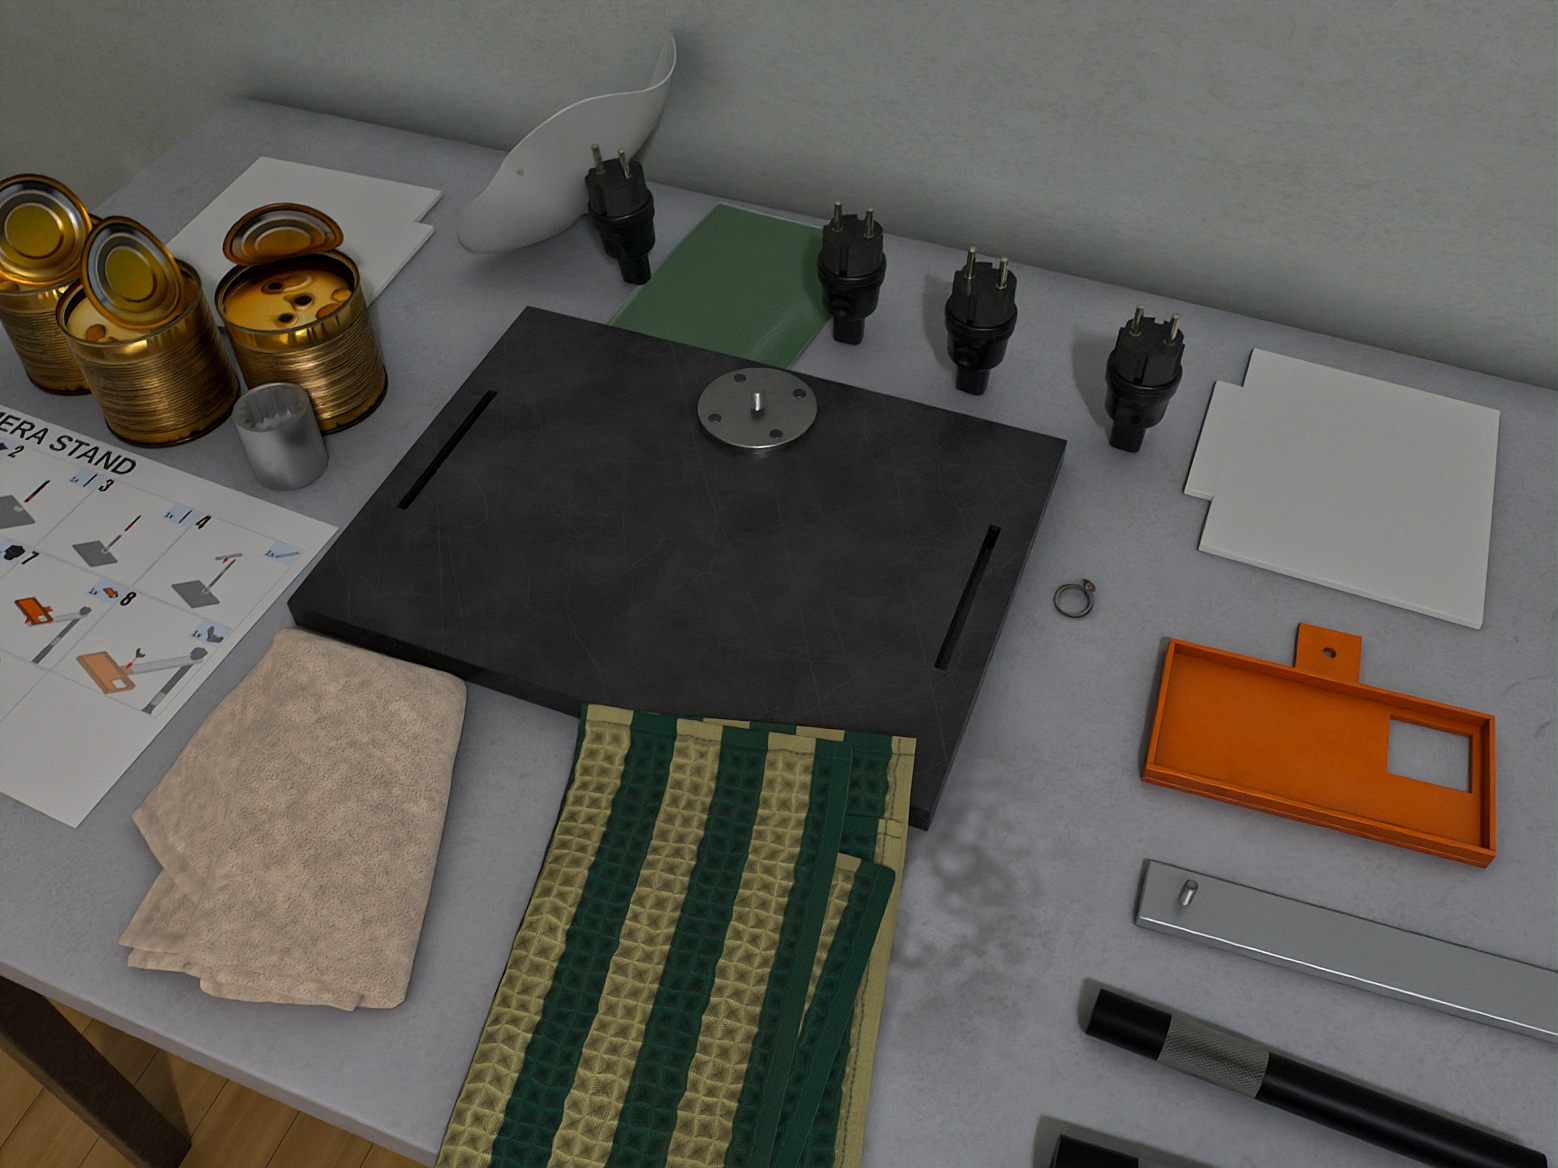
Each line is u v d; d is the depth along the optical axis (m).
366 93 1.017
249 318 0.761
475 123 1.001
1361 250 0.822
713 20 0.869
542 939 0.574
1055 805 0.634
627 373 0.804
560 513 0.730
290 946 0.559
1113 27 0.779
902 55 0.840
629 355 0.814
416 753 0.617
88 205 1.231
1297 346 0.852
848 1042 0.554
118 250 0.729
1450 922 0.594
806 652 0.669
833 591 0.695
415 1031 0.561
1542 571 0.730
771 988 0.564
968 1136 0.534
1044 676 0.683
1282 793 0.633
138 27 1.049
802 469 0.752
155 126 1.124
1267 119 0.785
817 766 0.619
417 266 0.902
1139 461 0.783
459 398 0.789
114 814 0.627
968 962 0.583
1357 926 0.584
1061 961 0.583
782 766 0.622
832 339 0.853
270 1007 0.567
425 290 0.885
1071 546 0.740
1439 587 0.715
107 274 0.721
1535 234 0.774
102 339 0.744
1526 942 0.587
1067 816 0.630
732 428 0.766
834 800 0.615
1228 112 0.791
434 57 0.970
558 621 0.681
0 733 0.656
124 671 0.681
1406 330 0.850
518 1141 0.521
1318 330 0.873
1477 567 0.725
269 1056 0.553
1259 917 0.587
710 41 0.881
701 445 0.764
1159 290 0.896
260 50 1.022
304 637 0.638
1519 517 0.756
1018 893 0.604
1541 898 0.601
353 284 0.781
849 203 0.935
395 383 0.825
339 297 0.768
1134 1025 0.545
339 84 1.020
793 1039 0.550
